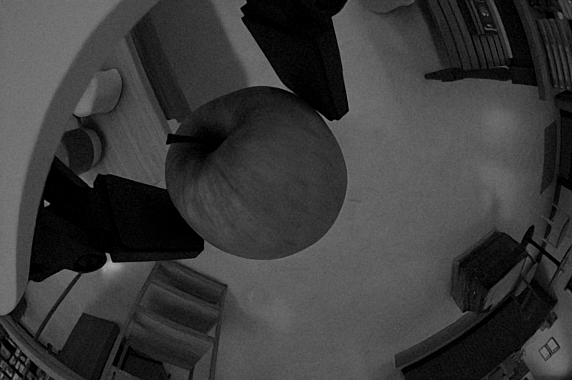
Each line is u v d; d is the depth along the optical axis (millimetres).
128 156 314
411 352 2202
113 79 246
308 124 58
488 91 988
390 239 1351
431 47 887
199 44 832
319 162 57
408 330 1903
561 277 1351
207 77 903
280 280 1396
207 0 738
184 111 759
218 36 827
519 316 1838
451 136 1106
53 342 1960
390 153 1123
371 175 1164
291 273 1380
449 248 1469
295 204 56
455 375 1853
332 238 1300
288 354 1812
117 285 1344
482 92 992
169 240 66
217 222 57
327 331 1694
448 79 778
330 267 1389
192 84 907
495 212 1401
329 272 1406
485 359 1740
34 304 1503
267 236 59
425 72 949
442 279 1618
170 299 1079
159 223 68
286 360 1866
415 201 1257
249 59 890
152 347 955
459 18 642
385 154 1123
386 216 1277
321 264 1372
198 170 59
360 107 1017
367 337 1827
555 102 978
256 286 1402
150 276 1051
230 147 55
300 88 70
